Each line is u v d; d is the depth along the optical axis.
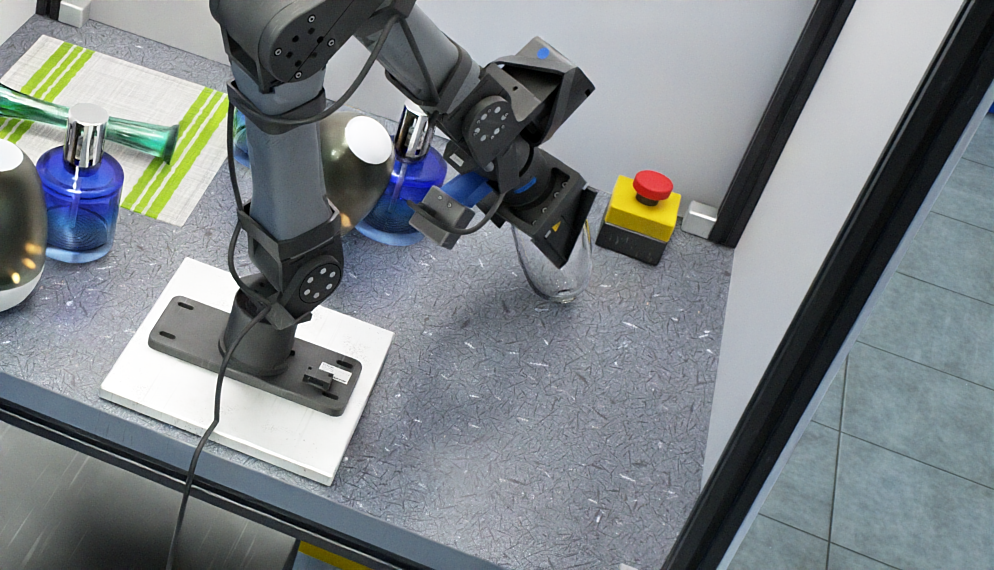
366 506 1.299
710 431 1.436
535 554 1.286
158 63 1.824
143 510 1.793
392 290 1.543
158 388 1.354
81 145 1.453
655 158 1.708
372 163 1.470
